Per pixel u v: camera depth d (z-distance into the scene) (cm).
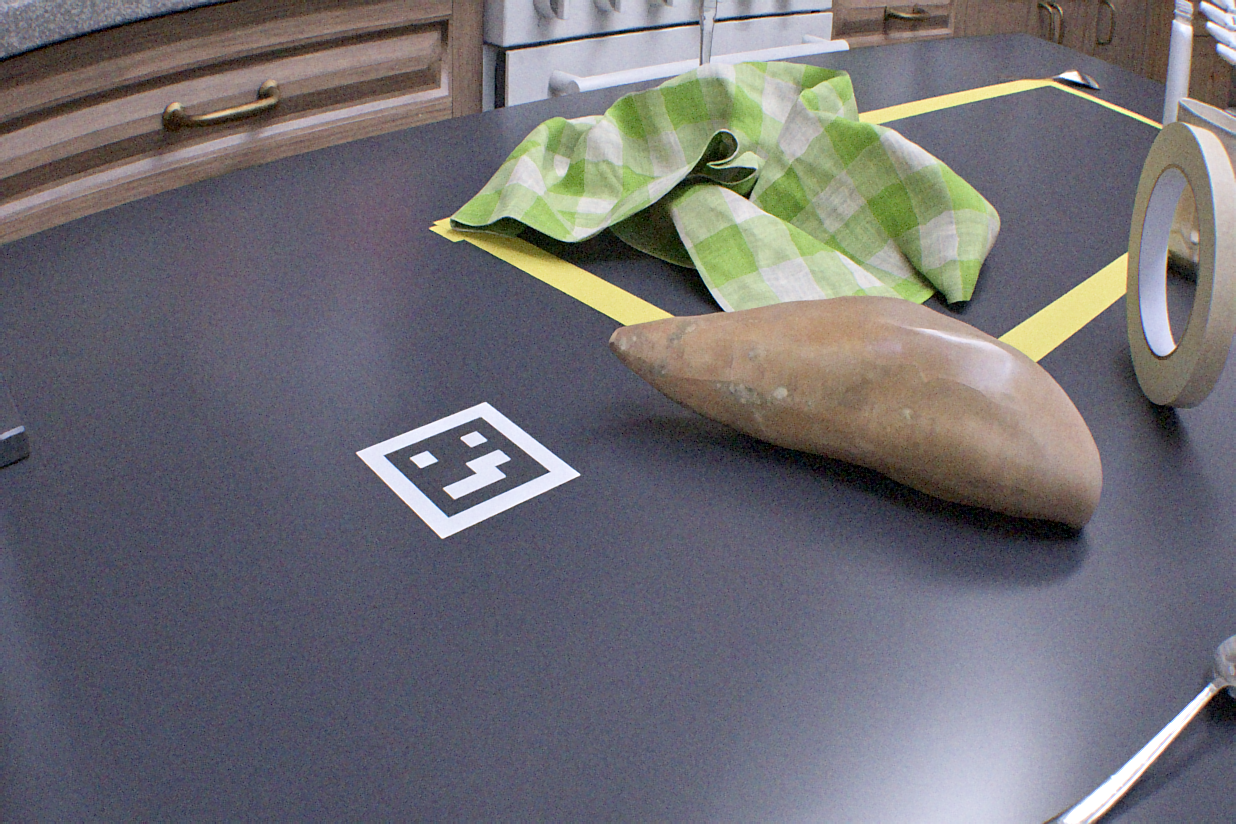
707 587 32.9
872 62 106.4
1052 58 126.6
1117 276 58.7
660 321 39.9
